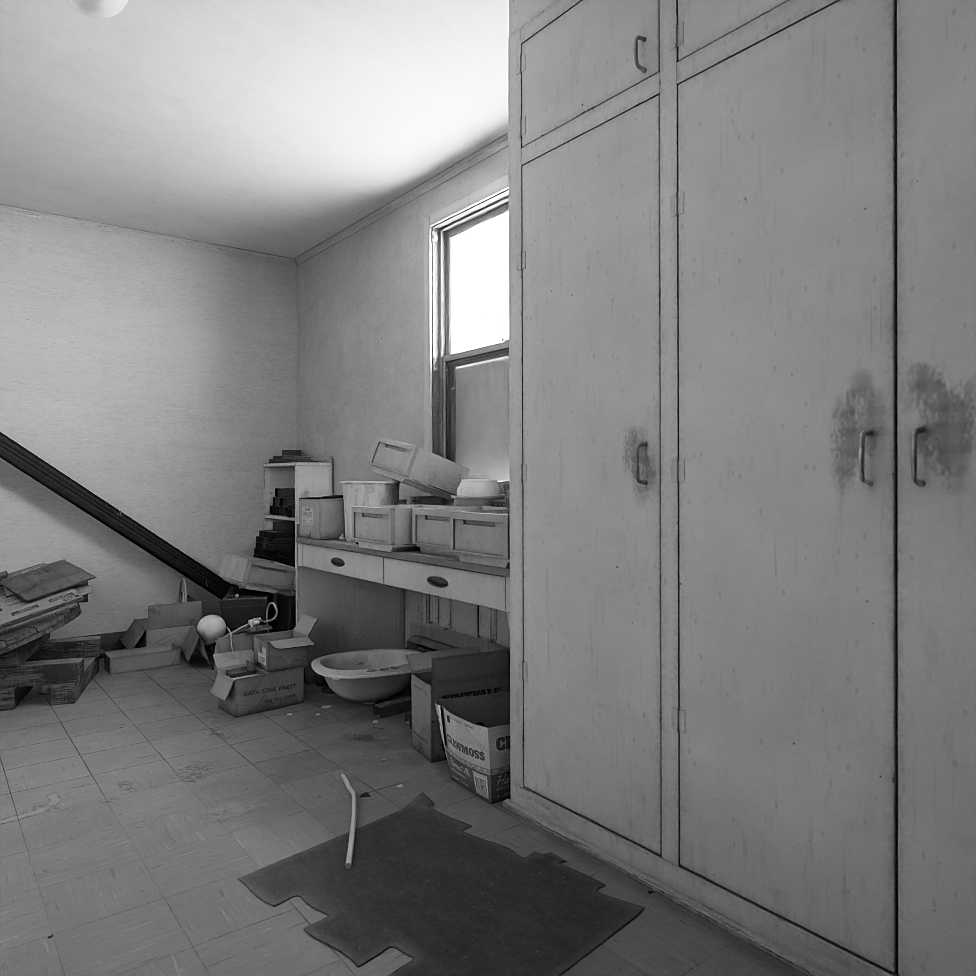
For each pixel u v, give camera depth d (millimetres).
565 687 2032
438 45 2510
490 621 3275
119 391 4315
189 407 4554
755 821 1572
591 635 1953
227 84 2754
